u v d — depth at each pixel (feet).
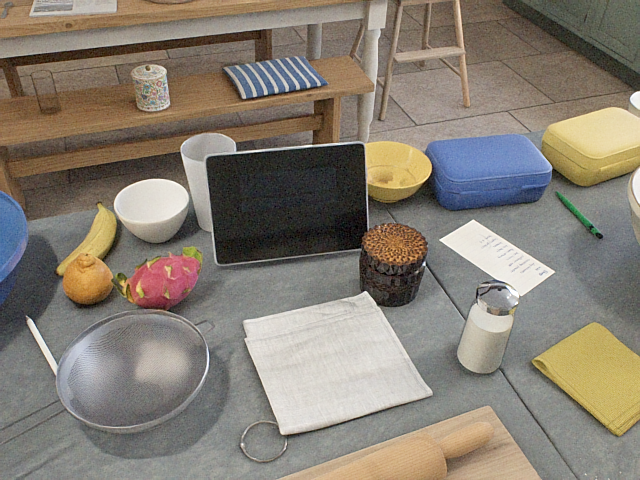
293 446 2.507
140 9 7.397
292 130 8.811
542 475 2.442
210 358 2.828
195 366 2.658
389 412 2.639
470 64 12.282
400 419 2.615
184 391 2.609
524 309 3.113
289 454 2.480
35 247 3.356
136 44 10.586
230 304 3.082
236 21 8.026
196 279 2.958
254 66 8.277
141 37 7.748
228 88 8.065
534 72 12.072
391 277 2.957
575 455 2.512
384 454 2.225
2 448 2.465
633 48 11.261
